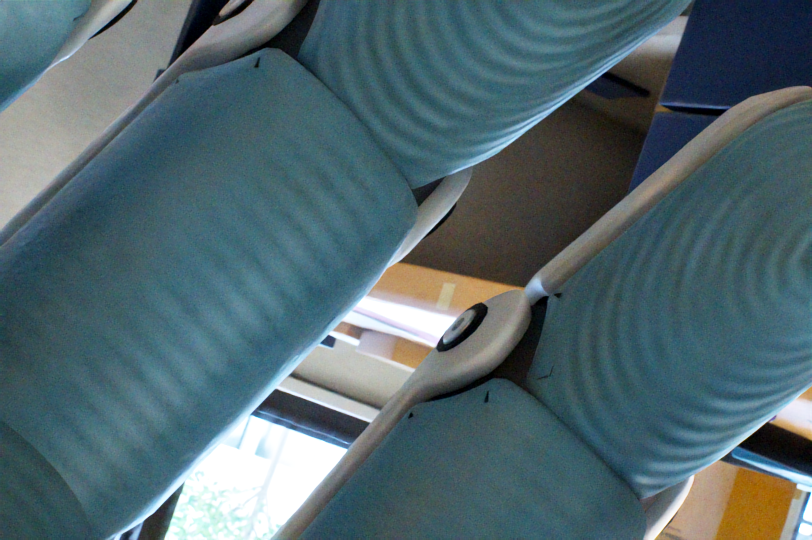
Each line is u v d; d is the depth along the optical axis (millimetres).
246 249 107
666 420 107
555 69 109
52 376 104
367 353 2400
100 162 109
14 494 101
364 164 109
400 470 108
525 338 111
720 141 109
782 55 1578
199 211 107
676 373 106
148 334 105
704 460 110
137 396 105
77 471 104
